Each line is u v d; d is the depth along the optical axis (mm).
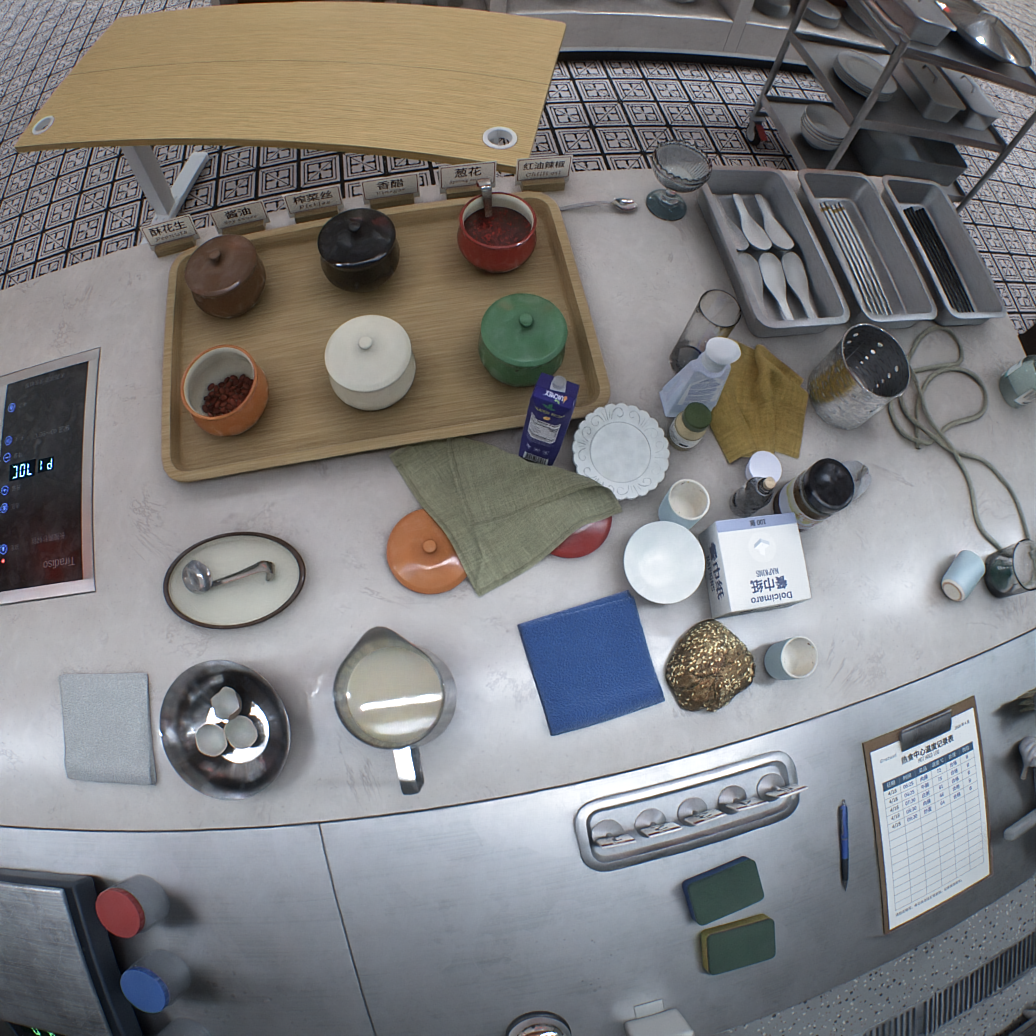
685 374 873
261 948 707
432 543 848
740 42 2288
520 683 839
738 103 2404
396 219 1010
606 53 2384
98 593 830
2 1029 585
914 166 1972
